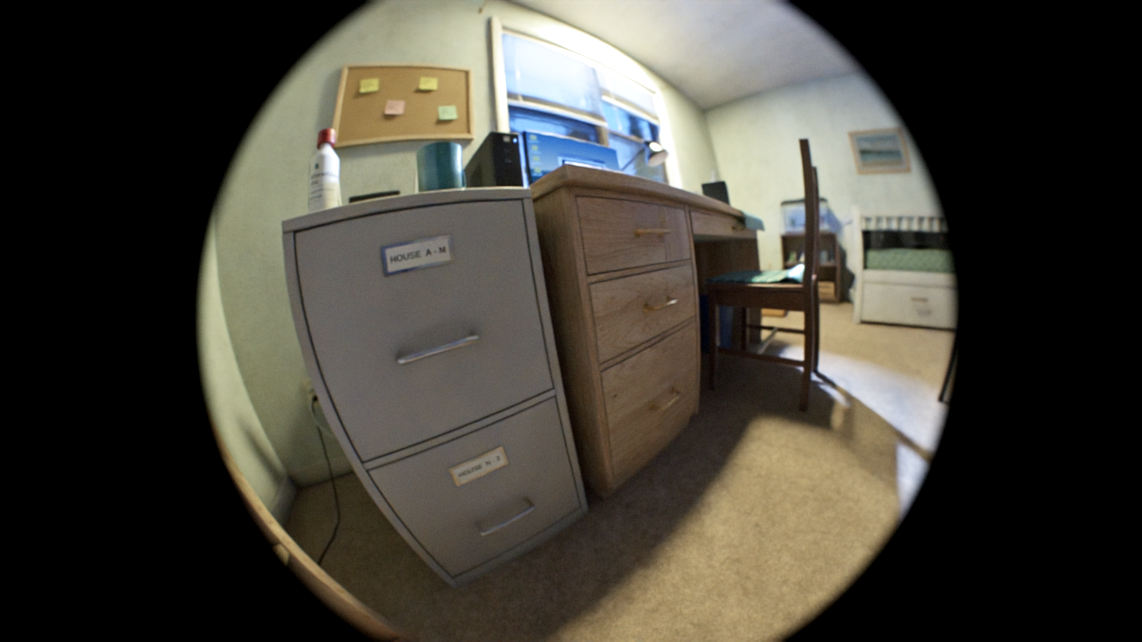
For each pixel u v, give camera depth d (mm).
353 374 248
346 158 581
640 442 585
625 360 519
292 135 410
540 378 431
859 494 293
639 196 520
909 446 296
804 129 1578
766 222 2320
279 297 494
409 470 292
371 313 263
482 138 912
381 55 525
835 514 290
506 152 638
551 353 442
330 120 494
